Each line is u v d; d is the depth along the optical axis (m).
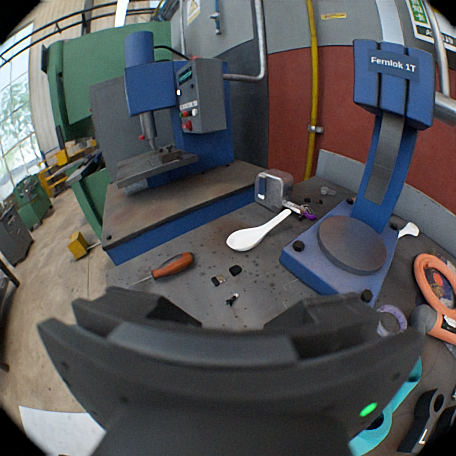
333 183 0.501
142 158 0.655
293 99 0.548
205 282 0.244
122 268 0.264
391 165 0.143
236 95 0.784
